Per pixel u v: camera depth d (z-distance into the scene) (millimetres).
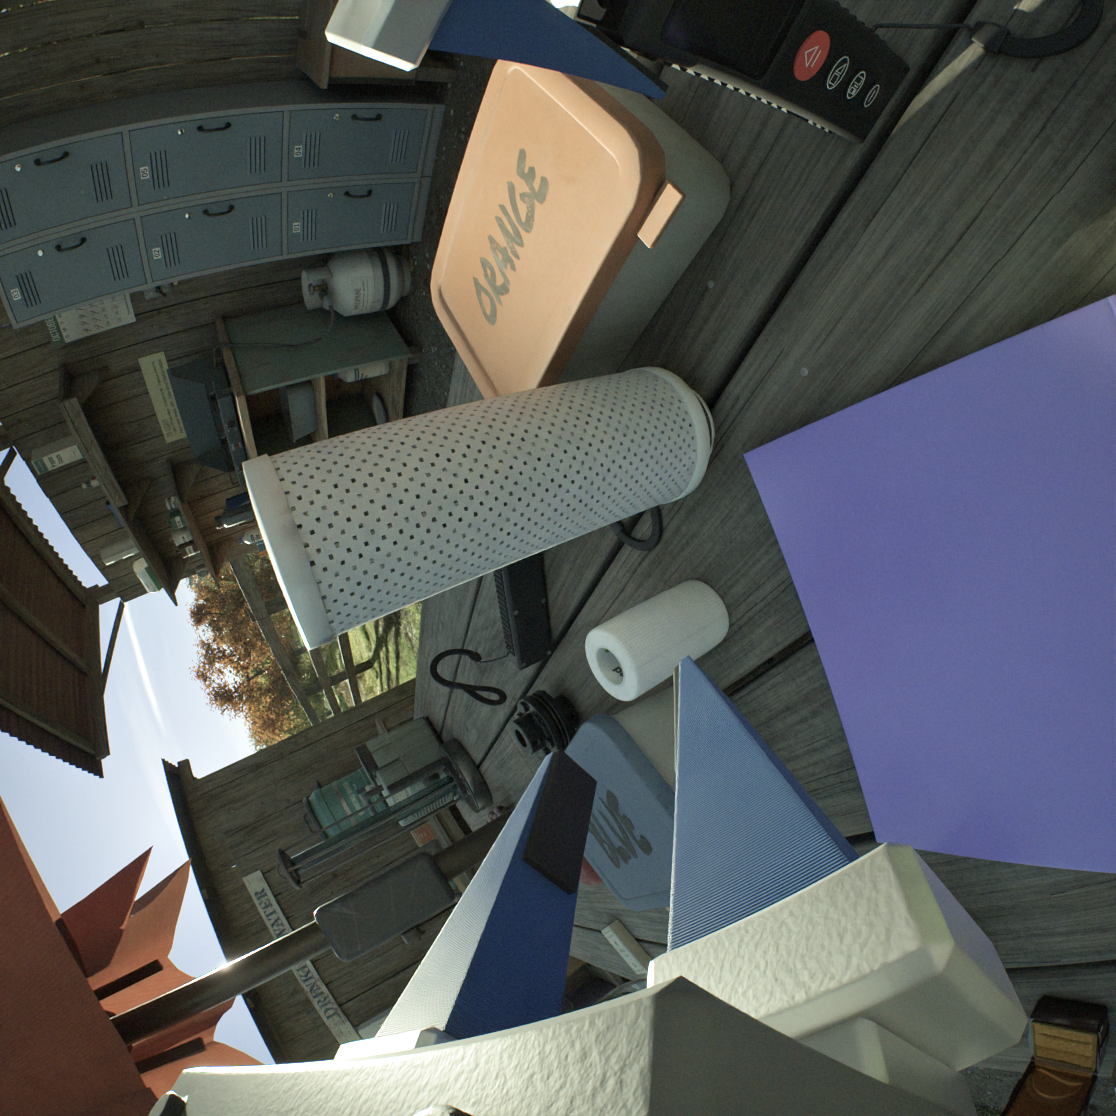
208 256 1427
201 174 1179
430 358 2254
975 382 156
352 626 179
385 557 167
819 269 193
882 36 126
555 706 503
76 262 1093
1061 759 168
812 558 240
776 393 234
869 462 201
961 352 164
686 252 224
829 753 285
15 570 1909
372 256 1977
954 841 221
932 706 213
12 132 741
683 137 194
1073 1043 167
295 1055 2570
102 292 1237
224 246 1439
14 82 668
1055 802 174
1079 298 124
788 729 305
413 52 64
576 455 208
